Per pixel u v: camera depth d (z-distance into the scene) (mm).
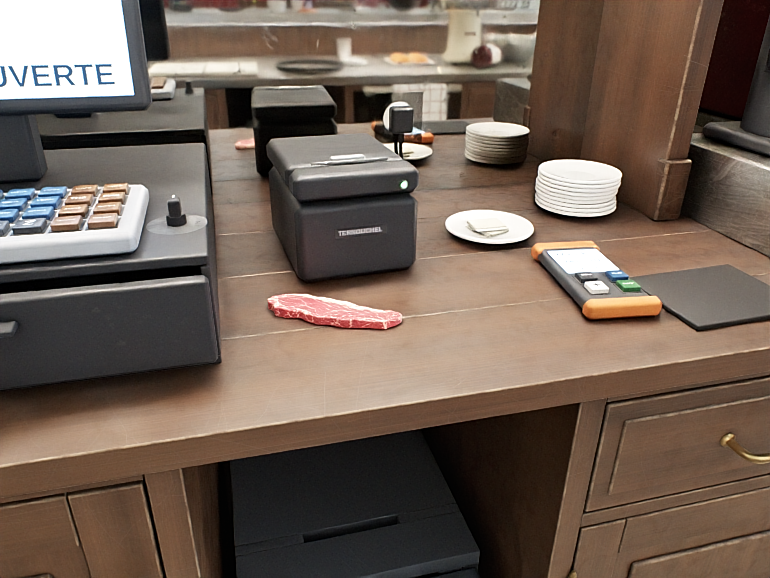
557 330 620
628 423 623
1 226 490
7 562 518
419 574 848
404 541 872
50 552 525
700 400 641
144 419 487
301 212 667
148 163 759
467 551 858
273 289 695
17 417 488
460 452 959
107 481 499
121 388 524
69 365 502
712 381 634
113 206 536
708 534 770
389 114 951
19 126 654
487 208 953
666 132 867
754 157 830
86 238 492
